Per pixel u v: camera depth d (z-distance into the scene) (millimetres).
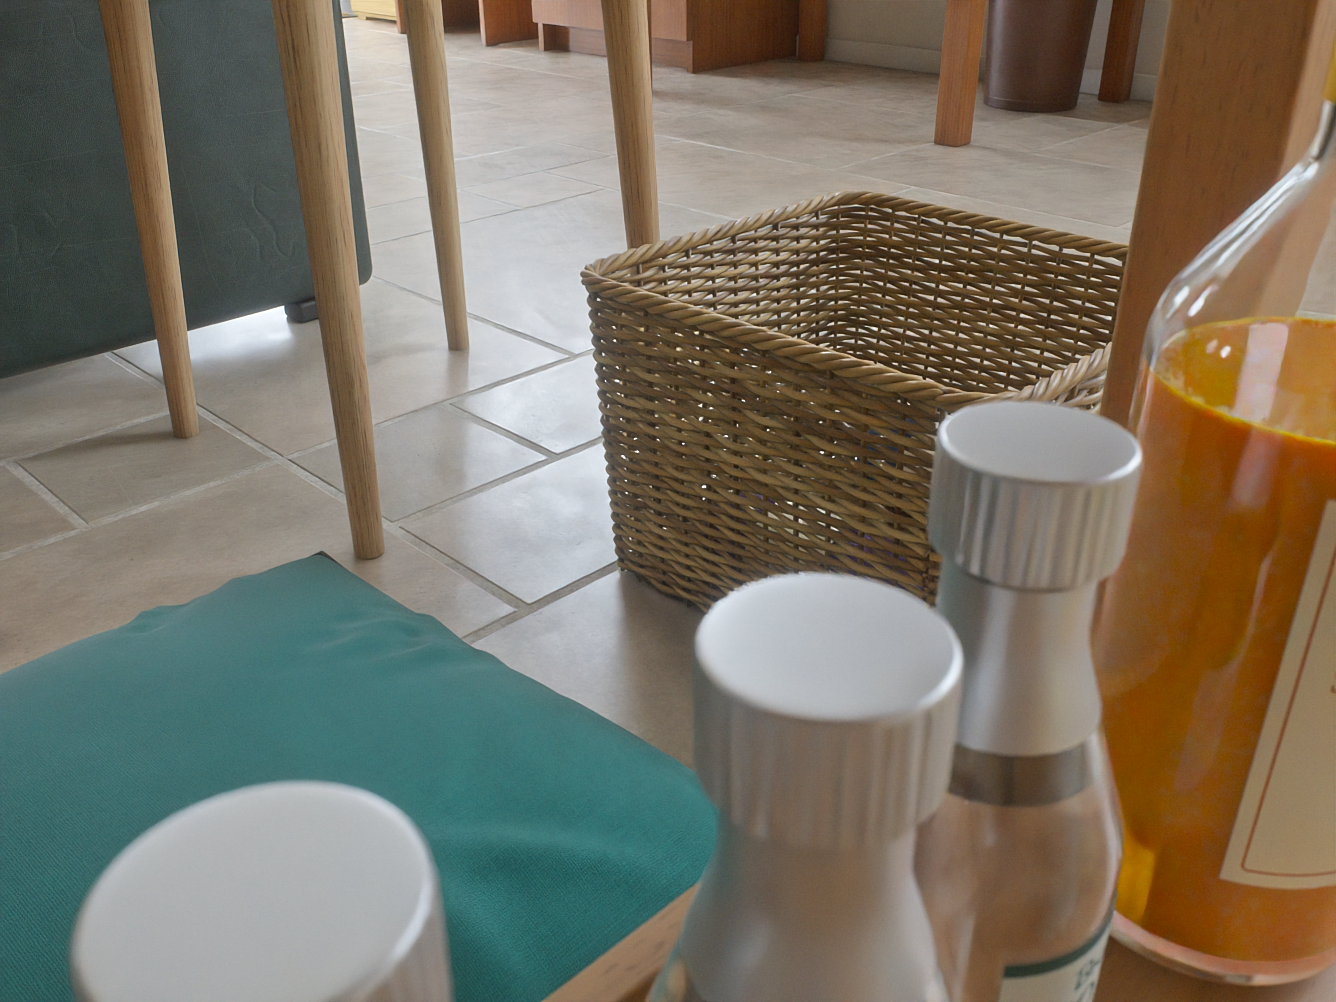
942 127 2082
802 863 153
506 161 2006
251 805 126
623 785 524
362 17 3791
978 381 898
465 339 1236
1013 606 205
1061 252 820
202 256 1198
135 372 1195
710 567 768
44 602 824
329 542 893
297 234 1265
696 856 507
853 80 2705
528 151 2073
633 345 734
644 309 715
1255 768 272
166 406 1117
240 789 486
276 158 1219
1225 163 336
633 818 509
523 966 449
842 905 156
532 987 447
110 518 930
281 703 539
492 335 1276
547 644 776
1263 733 268
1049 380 592
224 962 108
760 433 682
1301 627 254
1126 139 2132
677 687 735
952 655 149
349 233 777
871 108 2405
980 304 877
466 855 472
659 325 711
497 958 445
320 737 518
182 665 568
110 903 114
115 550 885
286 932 111
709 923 169
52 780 492
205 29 1127
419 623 635
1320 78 325
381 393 1140
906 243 910
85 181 1096
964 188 1824
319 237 769
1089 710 218
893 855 156
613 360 758
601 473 990
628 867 488
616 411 773
